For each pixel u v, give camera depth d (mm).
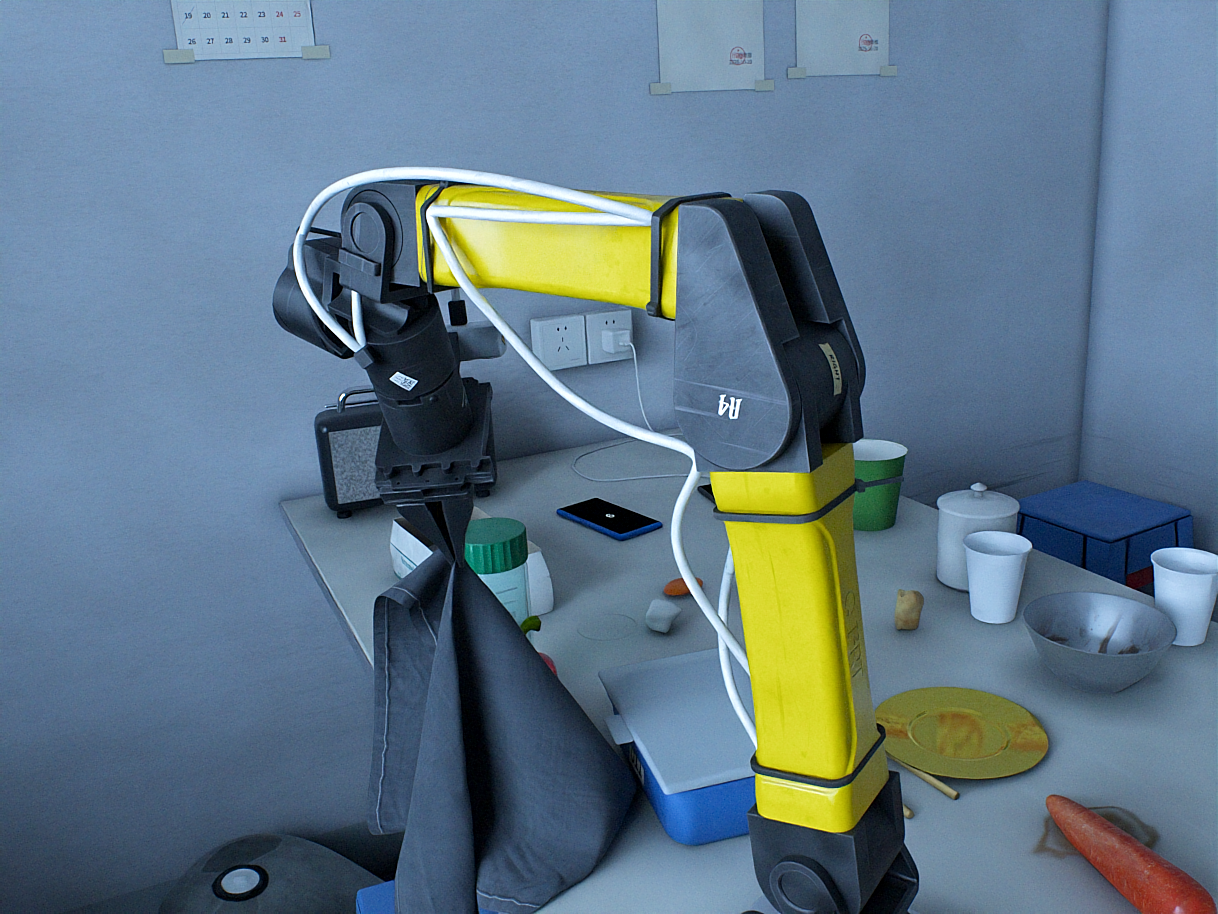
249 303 1564
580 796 778
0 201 1391
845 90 1933
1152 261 2188
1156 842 758
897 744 895
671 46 1759
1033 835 776
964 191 2113
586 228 534
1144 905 668
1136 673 931
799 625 525
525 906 731
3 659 1528
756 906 700
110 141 1432
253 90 1497
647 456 1768
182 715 1666
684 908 725
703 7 1768
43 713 1570
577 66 1699
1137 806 800
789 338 482
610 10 1701
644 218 490
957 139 2074
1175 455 2219
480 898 767
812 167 1941
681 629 1140
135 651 1610
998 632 1091
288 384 1618
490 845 796
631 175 1786
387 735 841
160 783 1676
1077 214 2267
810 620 520
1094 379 2378
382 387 663
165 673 1638
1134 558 2005
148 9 1414
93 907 1674
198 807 1713
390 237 597
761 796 557
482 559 945
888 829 572
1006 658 1037
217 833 1738
